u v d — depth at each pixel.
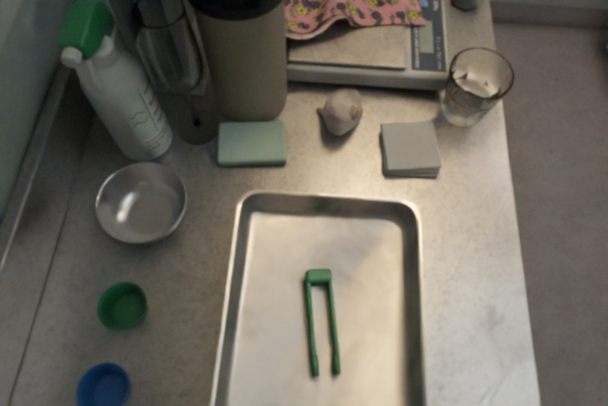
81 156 0.652
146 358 0.550
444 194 0.649
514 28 1.985
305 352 0.554
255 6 0.489
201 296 0.582
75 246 0.604
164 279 0.589
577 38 1.972
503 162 0.672
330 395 0.536
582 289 1.528
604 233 1.611
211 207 0.631
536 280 1.536
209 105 0.699
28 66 0.553
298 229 0.618
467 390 0.546
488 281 0.600
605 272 1.554
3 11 0.504
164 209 0.623
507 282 0.600
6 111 0.519
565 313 1.494
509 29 1.982
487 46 0.760
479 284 0.598
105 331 0.562
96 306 0.574
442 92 0.720
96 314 0.570
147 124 0.593
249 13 0.491
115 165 0.653
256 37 0.532
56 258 0.597
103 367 0.521
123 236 0.591
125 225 0.609
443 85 0.697
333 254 0.605
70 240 0.607
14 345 0.529
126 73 0.531
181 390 0.537
